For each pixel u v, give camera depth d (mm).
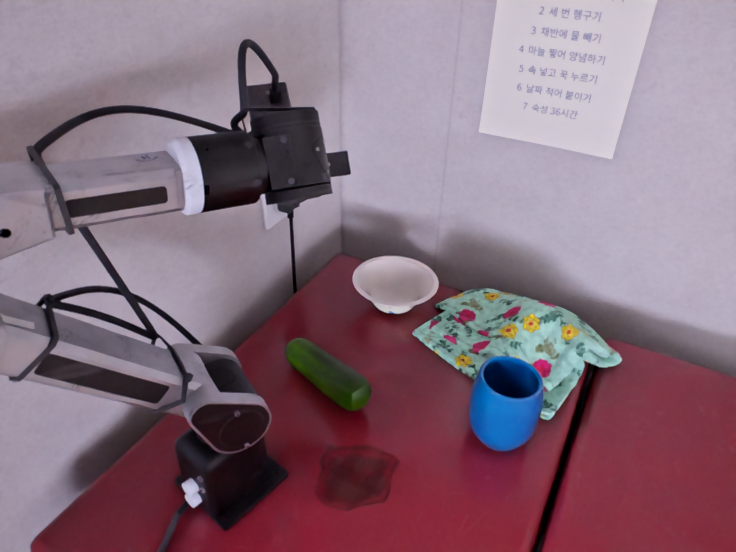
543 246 949
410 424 710
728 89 718
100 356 450
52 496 666
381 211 1072
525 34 797
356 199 1085
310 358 744
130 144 620
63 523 596
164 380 492
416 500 625
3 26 471
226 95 732
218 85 714
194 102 686
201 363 559
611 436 701
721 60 706
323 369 725
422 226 1045
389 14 874
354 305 901
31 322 420
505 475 653
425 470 657
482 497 630
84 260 610
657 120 774
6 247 367
